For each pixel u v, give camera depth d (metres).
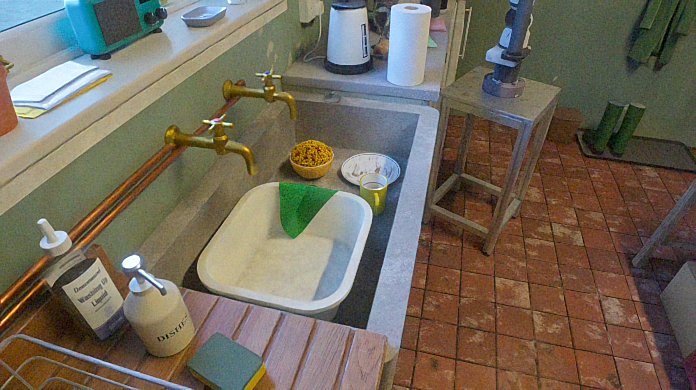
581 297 1.744
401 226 0.857
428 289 1.793
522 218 2.157
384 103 1.316
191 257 0.897
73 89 0.679
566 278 1.829
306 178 1.278
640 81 2.577
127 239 0.781
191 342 0.619
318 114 1.354
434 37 1.712
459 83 1.713
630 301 1.722
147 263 0.775
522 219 2.151
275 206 1.044
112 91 0.693
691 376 1.412
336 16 1.287
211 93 0.991
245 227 0.972
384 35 1.730
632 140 2.789
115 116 0.703
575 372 1.473
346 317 0.878
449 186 2.159
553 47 2.596
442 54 1.546
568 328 1.623
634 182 2.410
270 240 1.057
